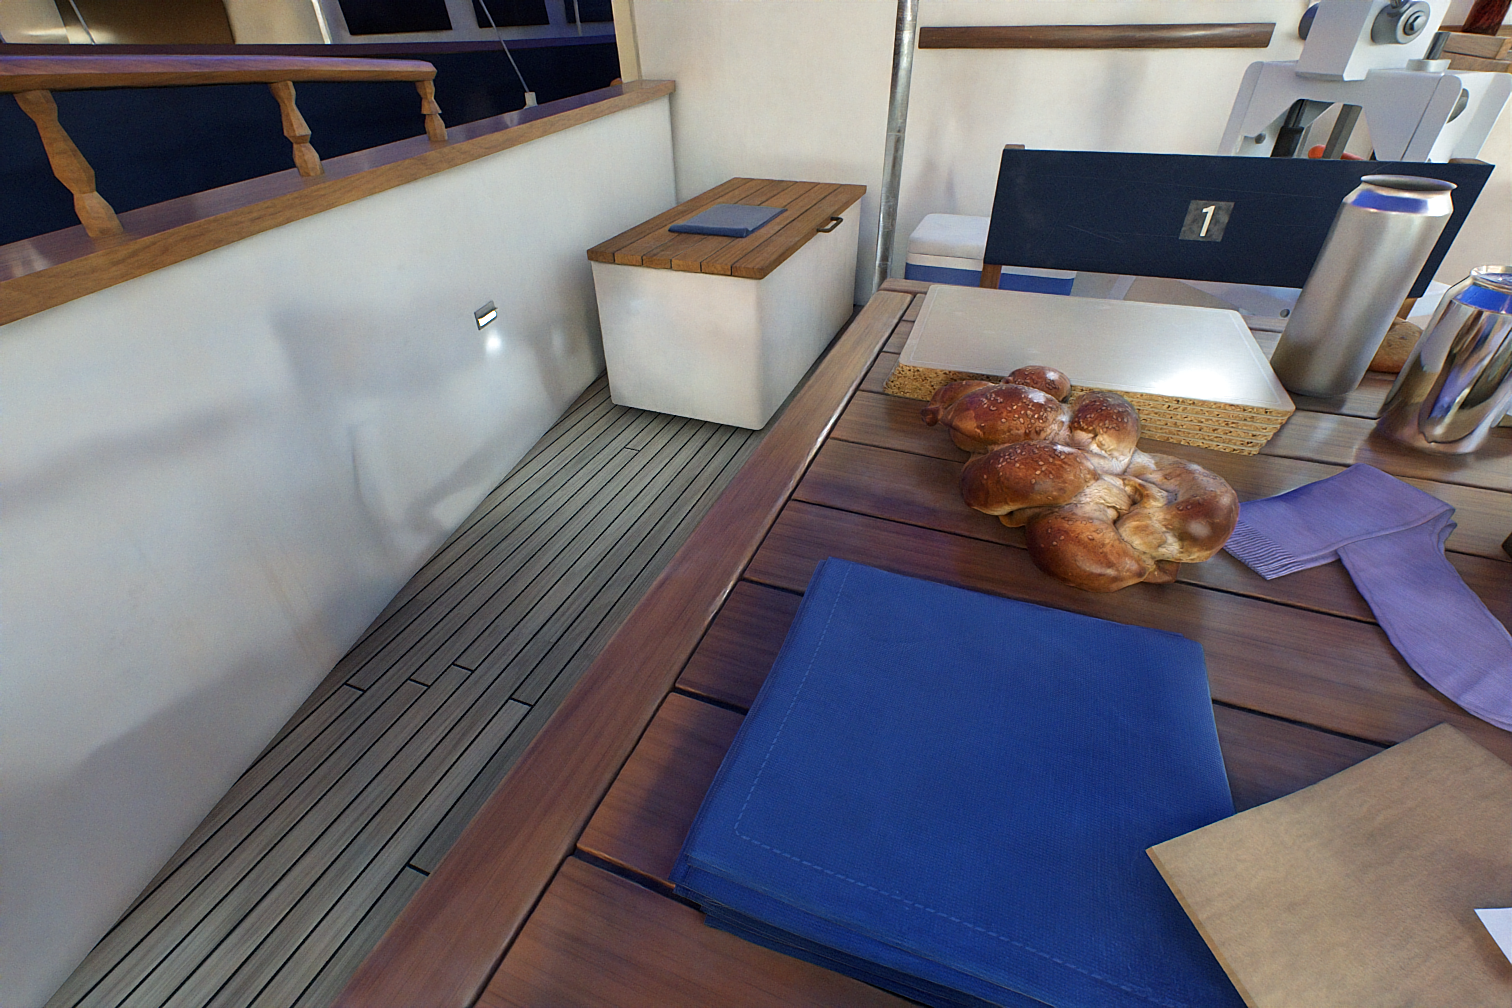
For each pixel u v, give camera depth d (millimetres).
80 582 891
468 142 1527
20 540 823
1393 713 338
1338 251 546
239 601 1126
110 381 904
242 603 1132
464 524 1715
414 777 1150
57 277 810
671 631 390
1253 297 1315
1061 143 2332
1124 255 994
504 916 269
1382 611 387
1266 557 426
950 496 492
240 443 1101
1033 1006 225
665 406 2080
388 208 1360
